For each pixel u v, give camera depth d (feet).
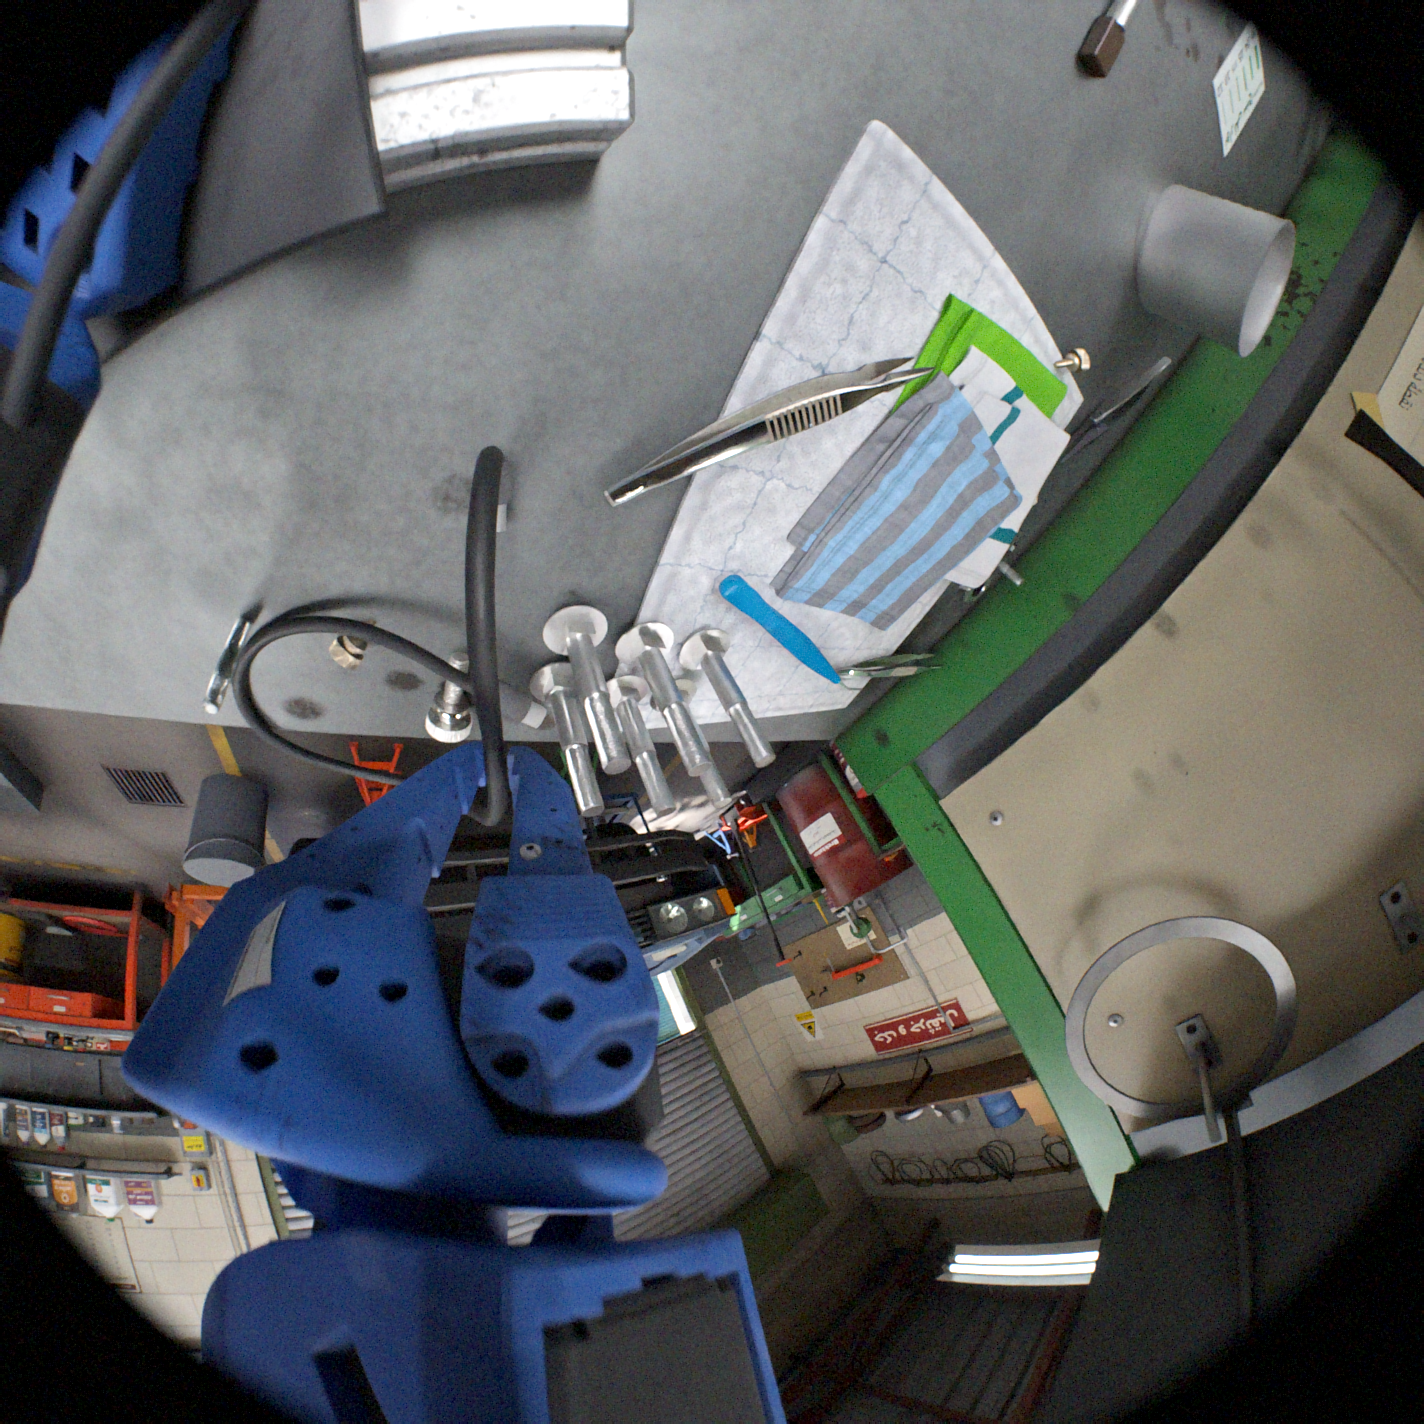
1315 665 0.338
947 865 0.983
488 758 0.321
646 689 0.649
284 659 0.360
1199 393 0.493
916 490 0.508
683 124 0.164
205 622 0.275
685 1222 5.385
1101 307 0.378
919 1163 6.600
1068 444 0.590
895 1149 7.201
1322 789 0.310
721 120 0.166
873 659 0.914
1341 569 0.285
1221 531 0.531
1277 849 0.363
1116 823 0.626
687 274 0.269
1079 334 0.415
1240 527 0.446
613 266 0.245
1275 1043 0.214
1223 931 0.356
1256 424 0.423
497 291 0.227
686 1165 6.570
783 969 11.107
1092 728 0.689
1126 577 0.712
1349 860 0.240
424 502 0.332
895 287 0.314
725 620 0.628
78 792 1.985
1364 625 0.254
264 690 0.369
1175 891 0.506
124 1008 2.318
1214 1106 0.232
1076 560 0.768
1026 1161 4.841
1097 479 0.716
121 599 0.197
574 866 0.222
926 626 0.939
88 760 1.947
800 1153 7.861
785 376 0.368
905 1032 8.005
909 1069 7.678
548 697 0.555
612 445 0.374
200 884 3.910
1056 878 0.701
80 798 2.036
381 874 0.179
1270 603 0.410
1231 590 0.472
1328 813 0.293
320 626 0.335
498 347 0.262
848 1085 8.759
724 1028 10.079
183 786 3.010
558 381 0.305
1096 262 0.313
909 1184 6.495
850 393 0.354
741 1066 9.384
